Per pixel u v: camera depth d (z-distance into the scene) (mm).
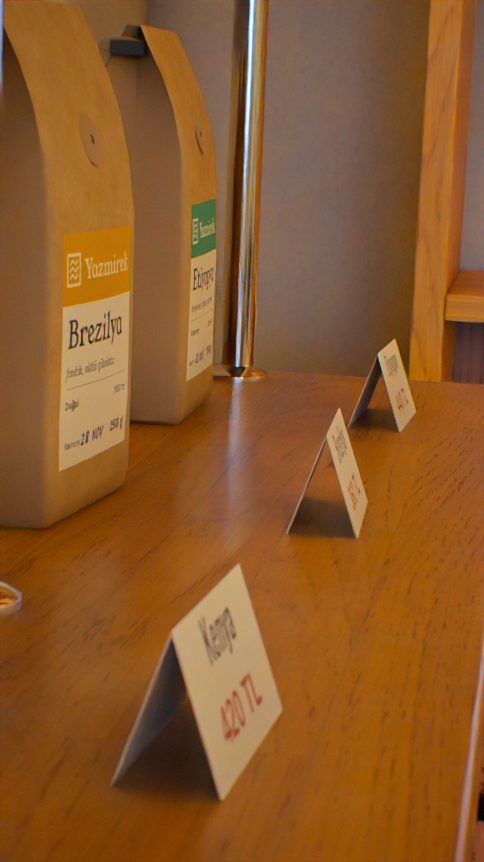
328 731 490
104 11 1501
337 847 414
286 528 725
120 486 786
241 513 748
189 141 938
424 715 507
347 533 721
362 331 1681
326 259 1676
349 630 586
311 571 659
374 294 1674
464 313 1386
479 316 1385
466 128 1557
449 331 1503
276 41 1651
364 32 1637
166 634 573
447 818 433
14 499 704
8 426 699
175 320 935
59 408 702
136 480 805
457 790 451
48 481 700
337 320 1683
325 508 764
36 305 689
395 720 501
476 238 1651
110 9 1521
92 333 724
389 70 1639
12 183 686
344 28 1640
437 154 1368
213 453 875
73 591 619
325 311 1683
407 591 637
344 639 576
